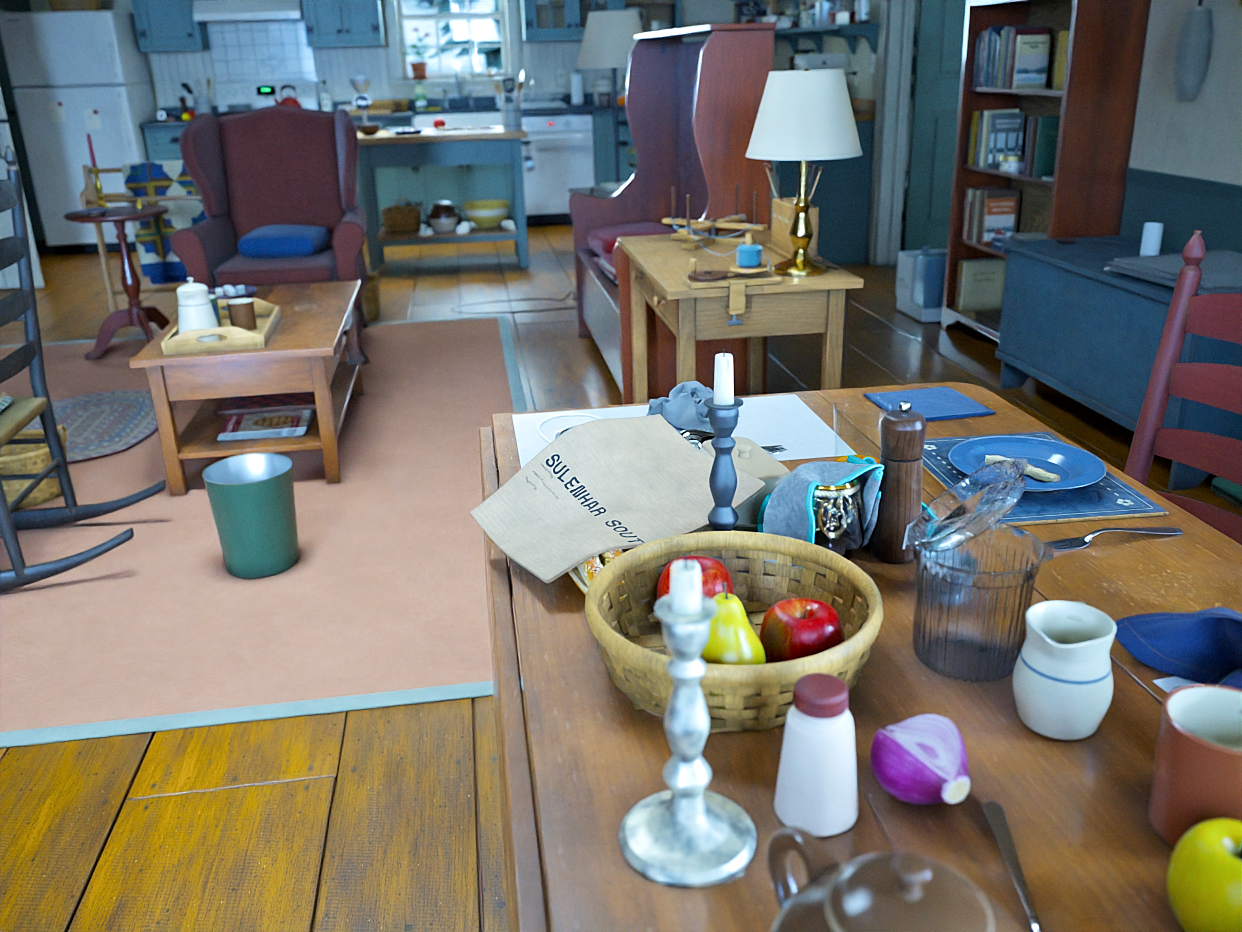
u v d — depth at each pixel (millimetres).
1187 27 3567
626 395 3804
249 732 2204
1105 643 840
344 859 1845
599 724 913
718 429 1122
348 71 8556
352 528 3142
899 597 1109
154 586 2825
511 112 6659
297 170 5127
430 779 2043
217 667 2435
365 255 7637
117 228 4875
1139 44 3938
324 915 1725
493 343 5141
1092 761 847
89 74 7578
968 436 1547
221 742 2174
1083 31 3890
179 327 3317
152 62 8324
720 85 3480
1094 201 4125
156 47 8015
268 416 3654
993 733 885
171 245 4558
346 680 2368
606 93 8694
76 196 7843
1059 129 4029
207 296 3318
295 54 8457
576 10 8363
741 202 3624
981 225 4786
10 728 2231
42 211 7844
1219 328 1563
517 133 6682
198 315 3294
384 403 4286
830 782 761
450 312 5828
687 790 741
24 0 7968
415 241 6868
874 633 911
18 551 2776
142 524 3213
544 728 910
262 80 8486
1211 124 3634
